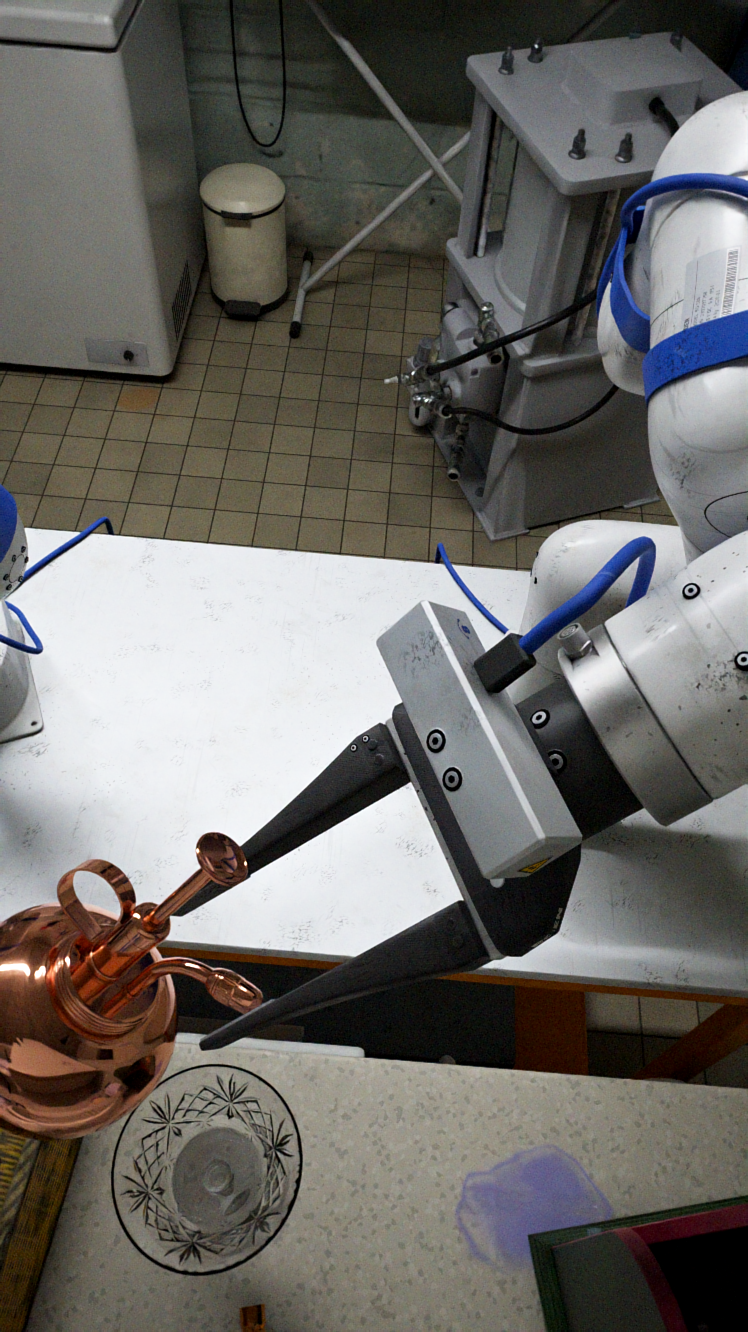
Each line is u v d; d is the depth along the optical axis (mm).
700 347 357
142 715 876
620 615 355
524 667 300
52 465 2285
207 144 2587
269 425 2396
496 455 2089
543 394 1890
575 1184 686
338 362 2541
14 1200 572
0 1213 568
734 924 793
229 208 2382
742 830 840
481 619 955
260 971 1403
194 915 775
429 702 309
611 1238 509
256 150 2591
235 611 946
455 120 2495
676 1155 701
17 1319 609
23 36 1777
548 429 1953
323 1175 683
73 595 947
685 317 378
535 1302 647
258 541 2185
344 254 2570
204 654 916
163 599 950
